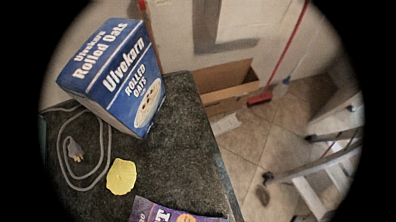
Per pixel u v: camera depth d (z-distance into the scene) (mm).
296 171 883
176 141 343
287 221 1047
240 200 1105
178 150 335
